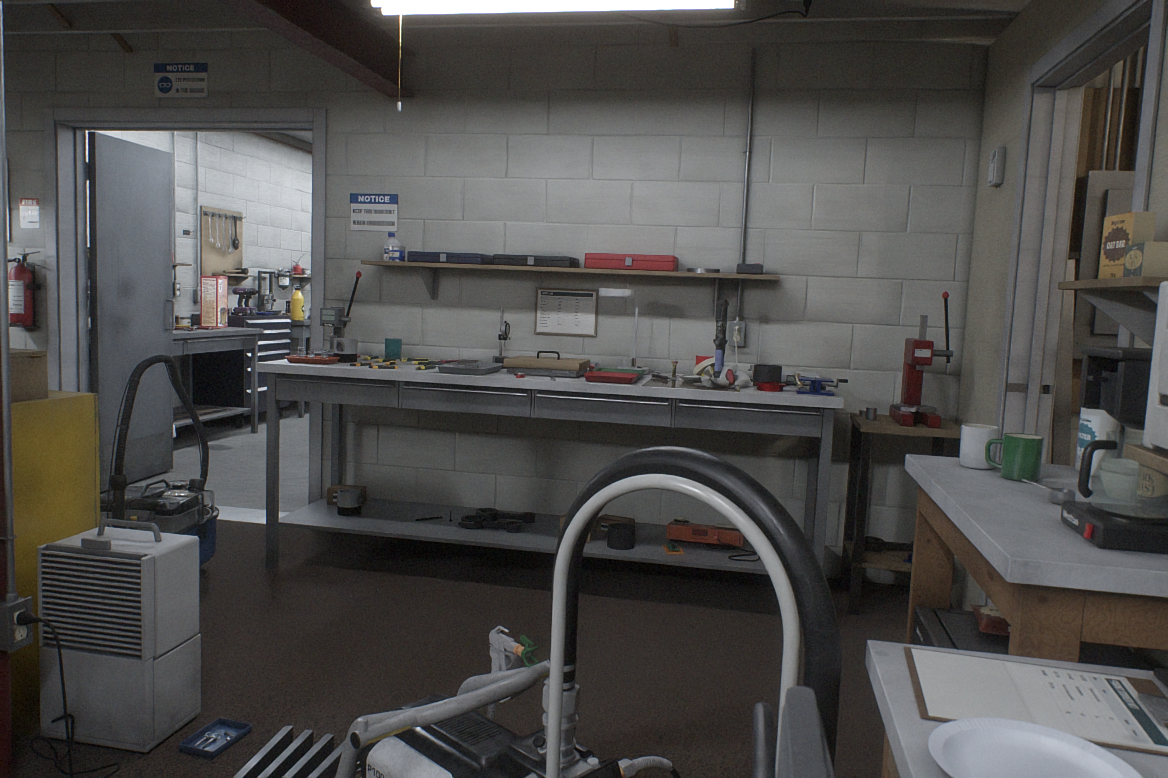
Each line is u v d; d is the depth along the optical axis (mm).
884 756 1273
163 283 5476
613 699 2722
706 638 3245
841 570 3904
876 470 3947
